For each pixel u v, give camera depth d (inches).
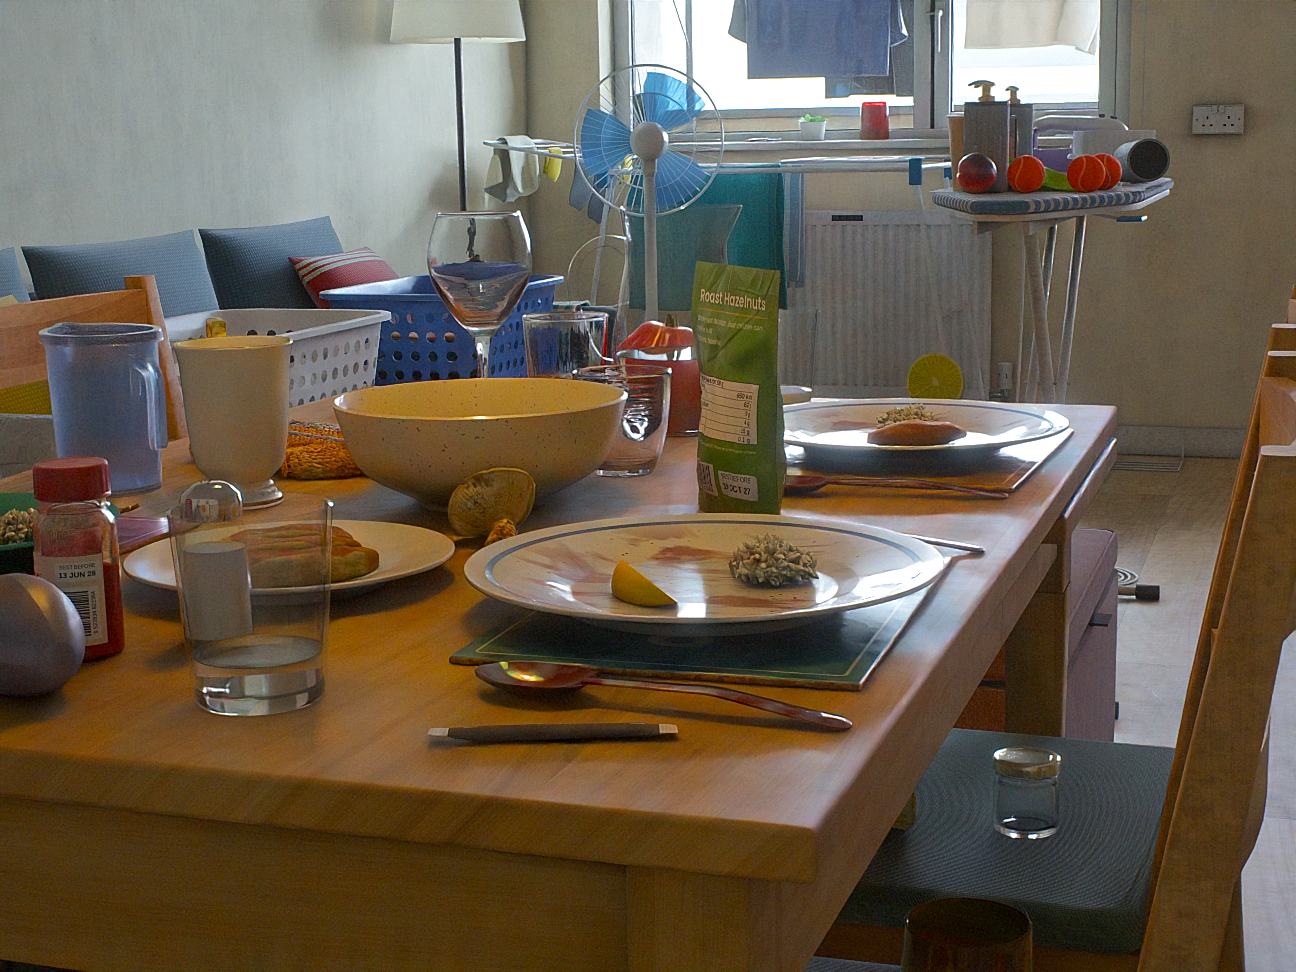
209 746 34.42
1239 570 32.39
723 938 32.21
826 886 38.35
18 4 155.87
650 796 31.40
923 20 243.30
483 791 31.79
